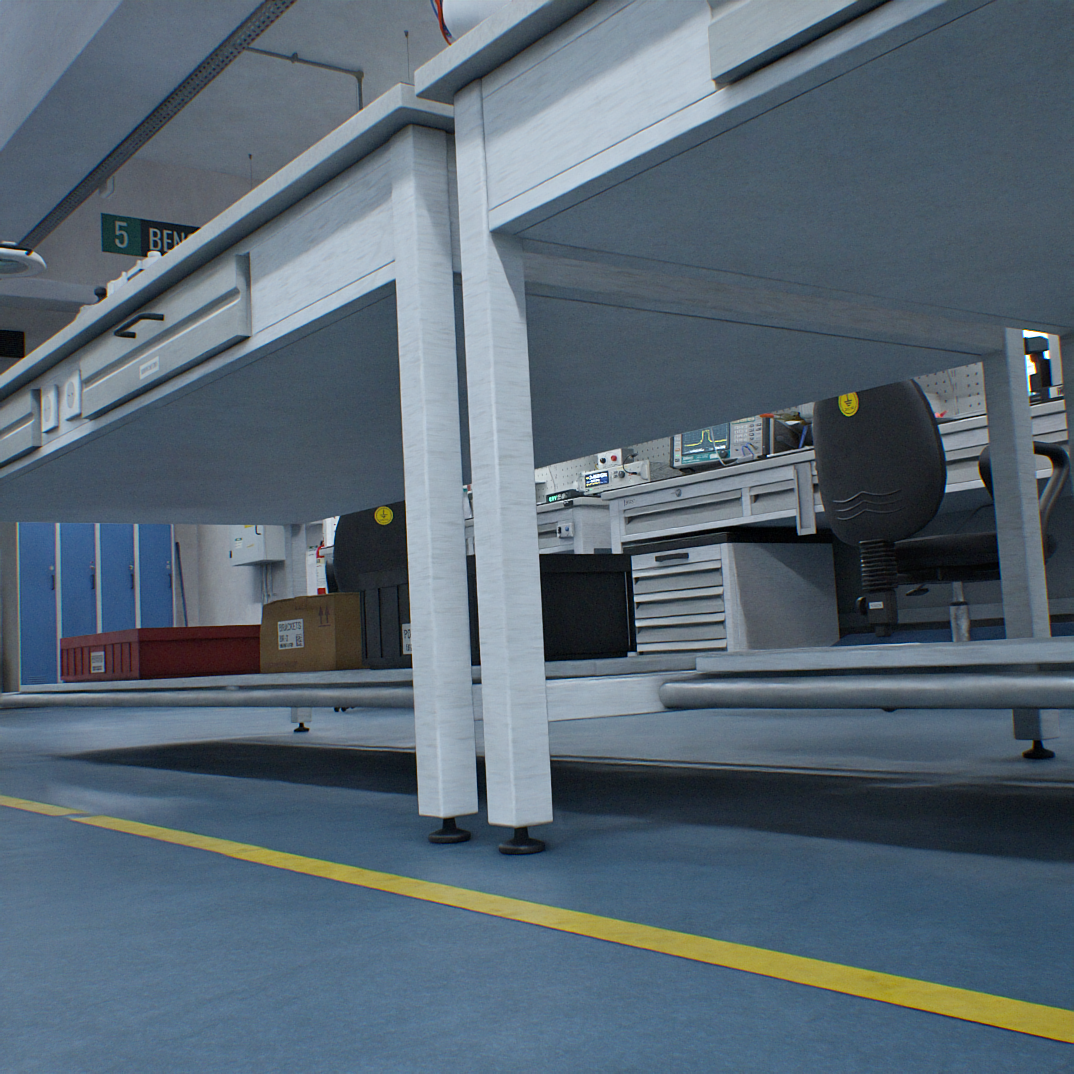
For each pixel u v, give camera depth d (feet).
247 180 26.796
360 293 5.482
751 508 16.089
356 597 9.324
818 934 3.086
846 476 12.267
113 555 34.458
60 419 8.715
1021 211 4.813
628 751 8.916
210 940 3.378
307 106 23.537
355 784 7.525
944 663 4.166
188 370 6.962
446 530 5.040
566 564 7.152
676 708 5.002
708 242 4.989
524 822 4.544
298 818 5.988
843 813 5.195
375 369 6.858
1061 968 2.665
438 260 5.155
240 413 7.850
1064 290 5.975
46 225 20.954
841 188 4.467
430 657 4.969
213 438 8.647
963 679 3.908
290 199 5.941
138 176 25.506
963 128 3.991
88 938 3.486
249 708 23.066
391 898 3.843
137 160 25.530
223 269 6.480
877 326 6.609
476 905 3.652
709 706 4.775
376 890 3.991
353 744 11.258
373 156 5.413
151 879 4.432
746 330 6.424
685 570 16.926
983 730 9.151
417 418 5.072
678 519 17.131
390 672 6.913
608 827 5.141
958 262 5.434
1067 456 12.016
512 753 4.549
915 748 7.988
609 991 2.668
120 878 4.489
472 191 4.791
